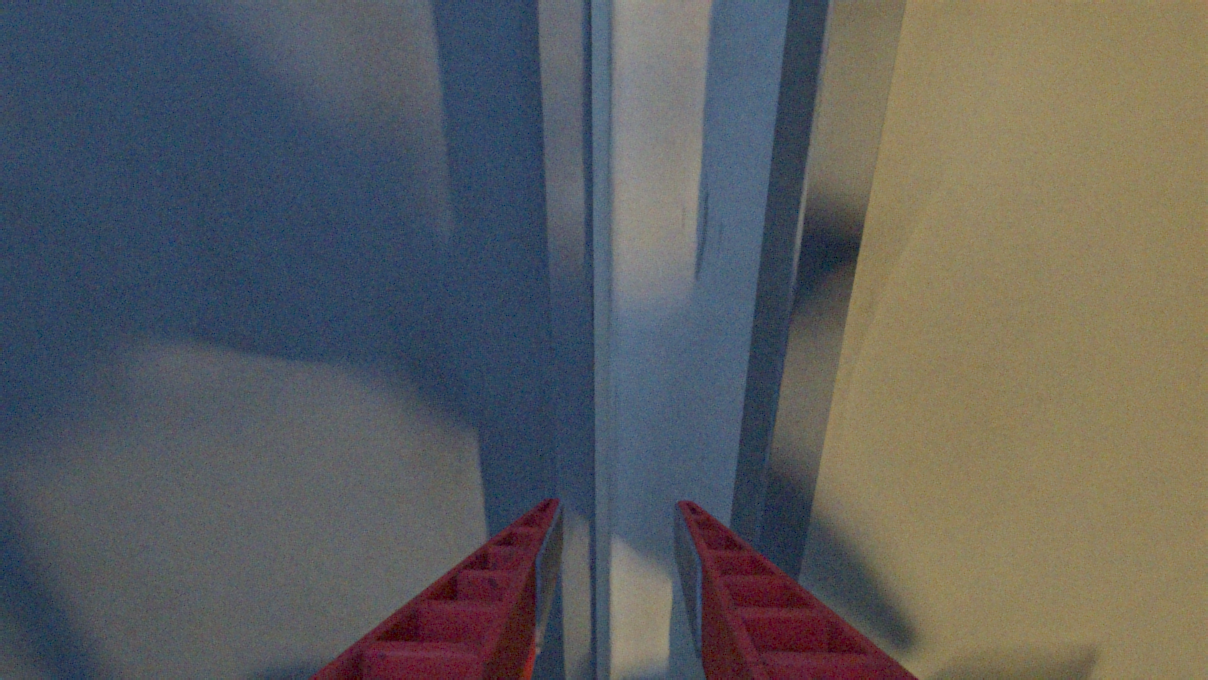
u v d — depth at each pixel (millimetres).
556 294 206
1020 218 192
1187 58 171
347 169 261
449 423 316
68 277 285
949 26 169
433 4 234
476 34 238
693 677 267
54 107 253
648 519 229
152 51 243
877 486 237
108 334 298
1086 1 166
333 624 382
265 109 251
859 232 182
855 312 206
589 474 238
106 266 283
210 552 358
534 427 315
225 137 257
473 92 247
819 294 191
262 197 267
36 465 333
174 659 399
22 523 351
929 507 241
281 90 248
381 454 325
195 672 404
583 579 262
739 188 176
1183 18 167
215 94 249
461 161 259
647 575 241
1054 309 204
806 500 226
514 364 300
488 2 233
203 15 237
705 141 171
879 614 267
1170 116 178
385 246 275
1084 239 194
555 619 329
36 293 289
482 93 247
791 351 200
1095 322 206
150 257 280
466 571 95
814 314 194
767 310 176
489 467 327
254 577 366
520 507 338
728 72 163
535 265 244
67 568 366
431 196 265
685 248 184
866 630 271
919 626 269
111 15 238
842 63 163
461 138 255
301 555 357
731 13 157
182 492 339
